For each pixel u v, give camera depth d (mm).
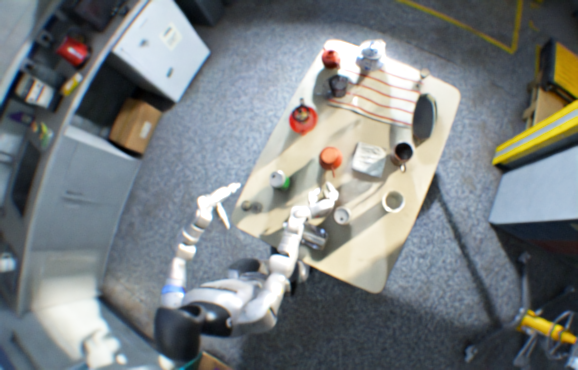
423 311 1669
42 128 883
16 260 790
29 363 621
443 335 1642
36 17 680
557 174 1133
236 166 1804
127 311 1645
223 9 1947
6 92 699
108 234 1663
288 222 837
